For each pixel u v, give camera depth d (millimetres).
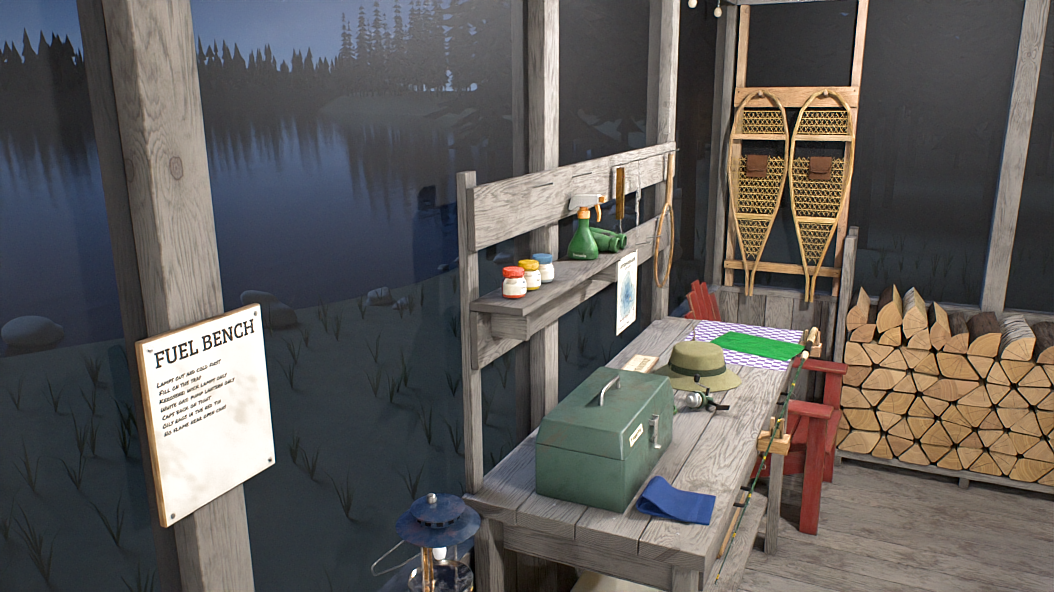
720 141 4049
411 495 4736
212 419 1053
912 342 3507
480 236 1620
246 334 1093
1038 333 3481
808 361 3597
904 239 11774
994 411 3434
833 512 3380
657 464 1891
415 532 1327
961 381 3461
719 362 2389
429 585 1390
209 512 1081
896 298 3674
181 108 972
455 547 1453
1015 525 3266
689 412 2194
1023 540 3157
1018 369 3352
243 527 1144
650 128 3016
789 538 3189
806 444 3229
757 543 3156
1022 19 3388
